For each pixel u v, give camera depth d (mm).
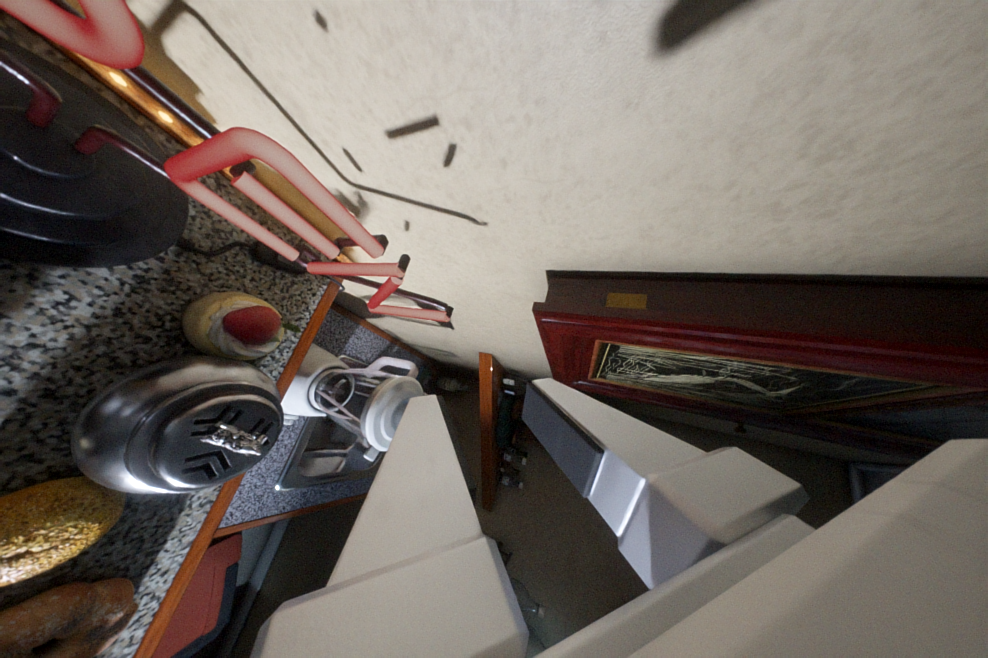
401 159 201
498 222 235
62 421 198
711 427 816
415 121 170
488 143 170
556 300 272
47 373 189
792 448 770
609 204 187
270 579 1253
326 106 178
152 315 230
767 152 134
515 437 924
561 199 194
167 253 232
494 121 156
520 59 127
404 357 954
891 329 165
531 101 142
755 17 97
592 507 897
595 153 157
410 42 133
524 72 131
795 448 759
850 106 111
